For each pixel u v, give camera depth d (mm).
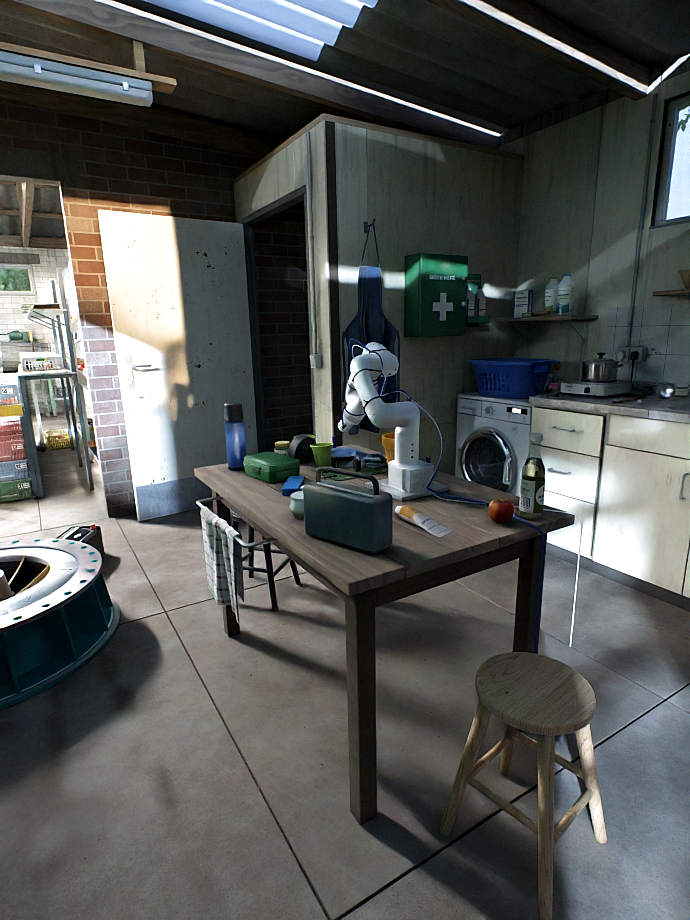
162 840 1352
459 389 3479
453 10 2069
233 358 3809
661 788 1467
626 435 2403
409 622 2328
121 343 3357
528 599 1567
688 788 1465
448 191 3112
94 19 2251
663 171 2715
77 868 1286
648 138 2712
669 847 1302
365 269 2874
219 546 1746
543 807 1133
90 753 1640
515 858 1284
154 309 3432
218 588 1782
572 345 3263
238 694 1891
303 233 4088
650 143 2688
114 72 2312
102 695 1904
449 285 3069
